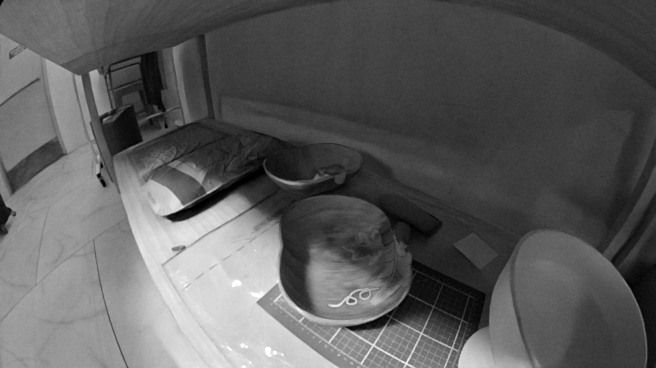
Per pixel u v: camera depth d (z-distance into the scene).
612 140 0.258
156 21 0.244
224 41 0.843
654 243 0.205
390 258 0.324
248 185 0.550
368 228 0.393
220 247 0.382
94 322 0.332
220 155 0.535
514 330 0.115
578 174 0.349
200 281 0.314
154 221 0.418
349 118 0.683
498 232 0.446
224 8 0.295
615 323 0.112
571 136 0.331
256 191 0.530
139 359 0.313
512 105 0.396
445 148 0.550
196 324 0.259
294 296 0.261
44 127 0.951
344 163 0.596
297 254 0.339
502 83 0.387
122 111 0.747
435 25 0.407
